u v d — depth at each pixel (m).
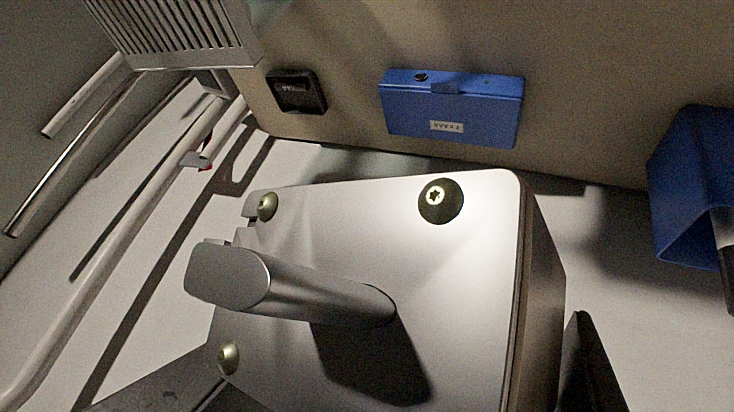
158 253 0.390
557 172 0.306
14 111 0.428
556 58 0.220
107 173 0.543
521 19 0.209
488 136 0.270
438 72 0.269
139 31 0.225
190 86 0.661
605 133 0.249
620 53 0.196
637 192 0.284
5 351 0.357
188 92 0.645
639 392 0.197
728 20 0.153
